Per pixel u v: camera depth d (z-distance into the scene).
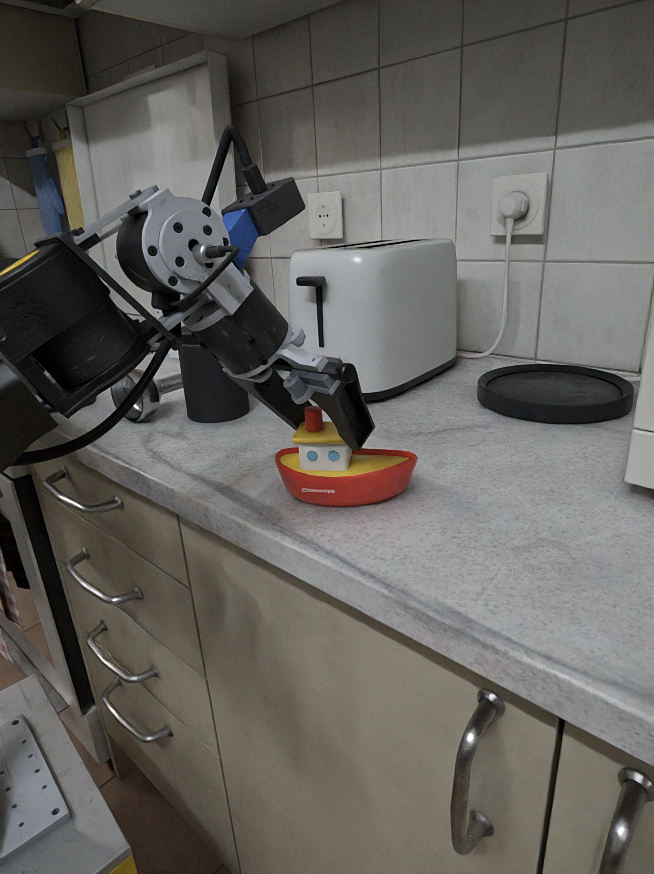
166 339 0.339
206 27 0.970
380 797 0.519
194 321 0.368
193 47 1.157
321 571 0.403
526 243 0.827
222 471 0.548
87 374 0.316
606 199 0.740
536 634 0.319
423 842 0.495
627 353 0.782
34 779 0.702
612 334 0.787
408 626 0.358
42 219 1.763
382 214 0.978
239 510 0.473
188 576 0.654
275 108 1.063
